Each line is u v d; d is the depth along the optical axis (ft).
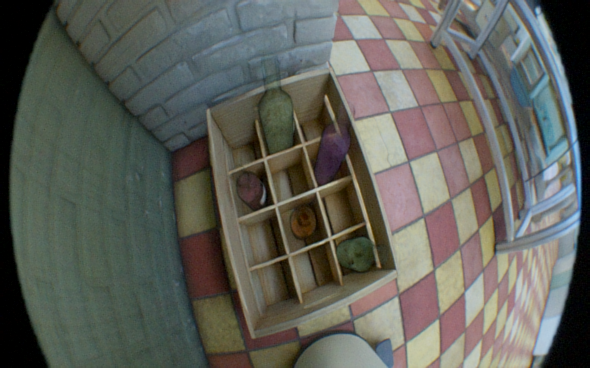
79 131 0.549
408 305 1.585
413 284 1.639
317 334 1.565
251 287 1.288
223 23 0.962
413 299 1.595
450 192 1.818
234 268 1.092
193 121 1.638
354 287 1.163
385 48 2.236
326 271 1.648
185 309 1.478
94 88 0.662
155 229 1.378
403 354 1.468
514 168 1.903
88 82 0.581
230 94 1.549
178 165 1.890
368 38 2.272
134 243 1.043
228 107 1.332
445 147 1.946
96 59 0.576
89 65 0.557
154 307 1.058
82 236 0.529
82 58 0.453
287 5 0.985
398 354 1.473
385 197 1.813
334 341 1.348
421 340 1.486
